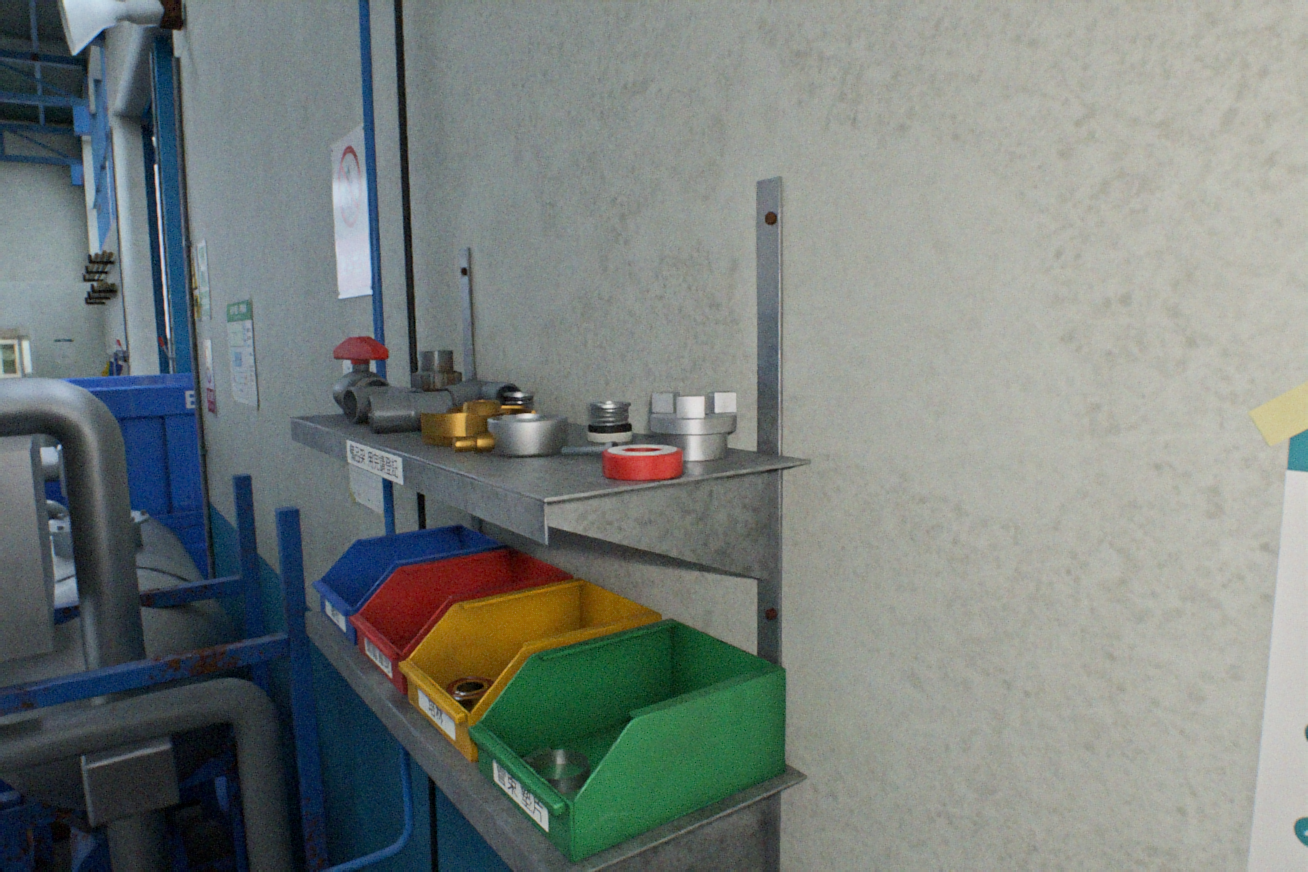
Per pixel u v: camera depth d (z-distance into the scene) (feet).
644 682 2.429
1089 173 1.417
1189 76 1.274
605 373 2.734
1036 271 1.512
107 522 5.452
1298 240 1.178
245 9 6.807
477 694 2.493
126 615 5.578
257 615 7.021
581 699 2.308
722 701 1.971
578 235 2.798
